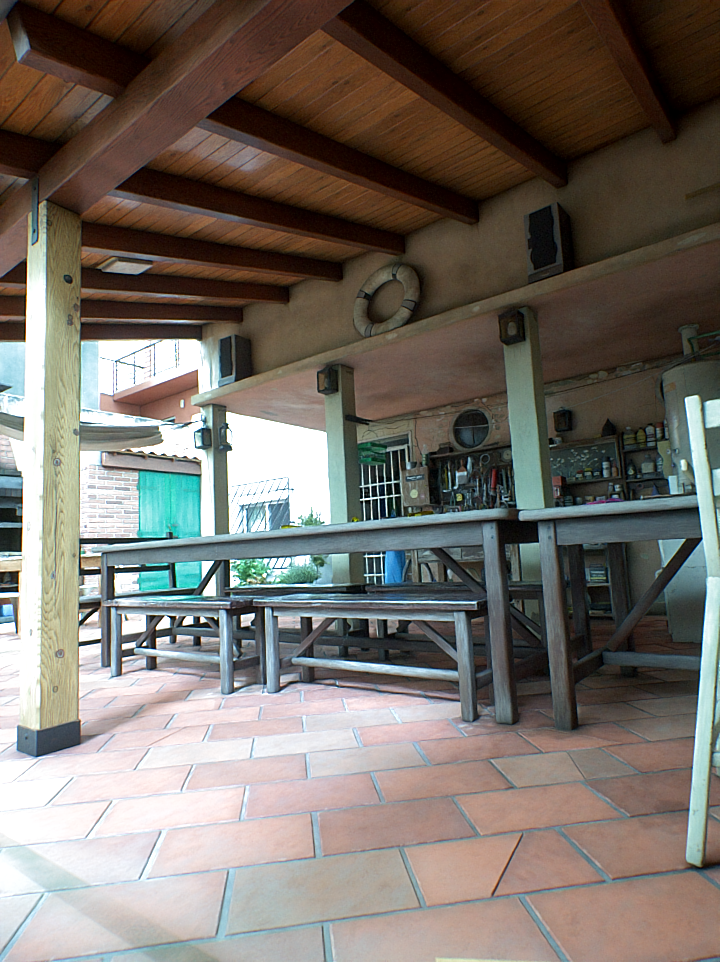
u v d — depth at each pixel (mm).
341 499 4678
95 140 2036
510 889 1092
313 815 1455
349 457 4741
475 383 5561
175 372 14109
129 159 2069
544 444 3789
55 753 2047
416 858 1220
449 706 2390
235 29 1589
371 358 4695
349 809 1472
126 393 15403
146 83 1852
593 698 2397
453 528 2292
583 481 5301
